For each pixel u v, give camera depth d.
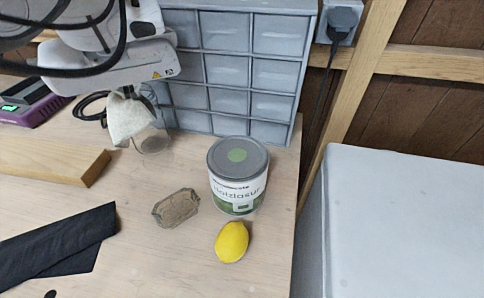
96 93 0.717
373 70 0.522
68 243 0.380
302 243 0.717
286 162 0.517
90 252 0.381
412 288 0.364
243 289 0.341
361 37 0.479
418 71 0.504
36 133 0.603
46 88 0.642
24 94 0.639
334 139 0.696
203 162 0.521
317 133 0.761
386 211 0.460
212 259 0.372
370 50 0.493
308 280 0.548
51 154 0.494
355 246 0.412
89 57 0.314
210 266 0.364
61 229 0.407
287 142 0.535
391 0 0.424
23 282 0.352
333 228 0.440
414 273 0.379
